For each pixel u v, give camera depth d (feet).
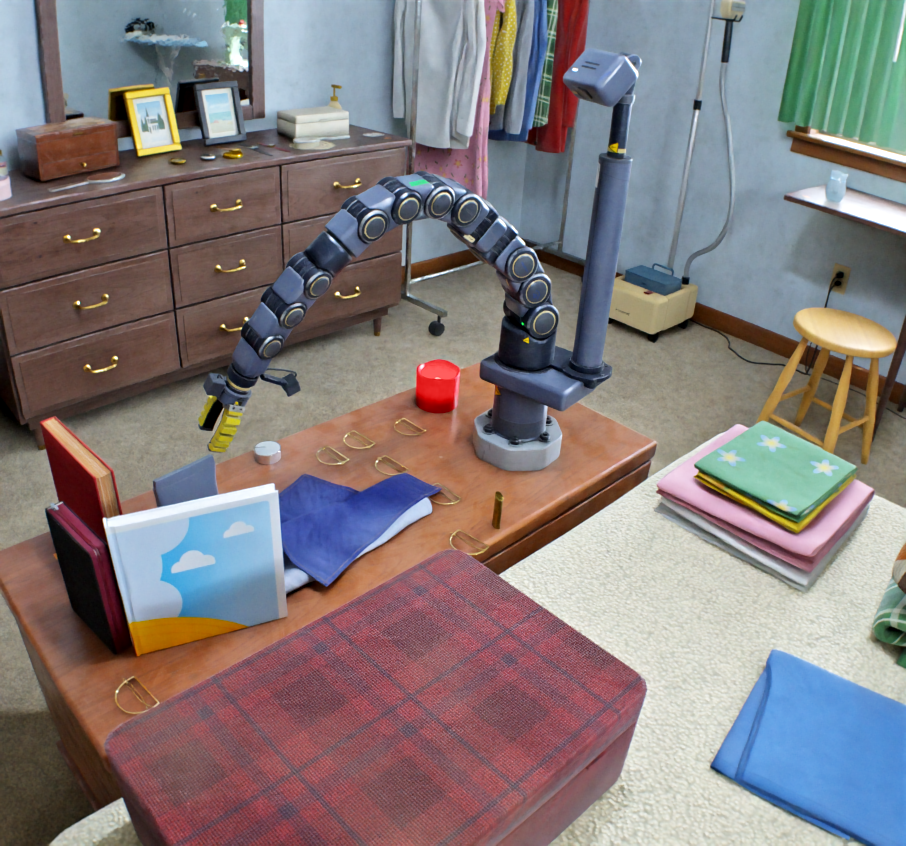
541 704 2.476
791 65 8.921
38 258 6.754
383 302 10.041
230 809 2.072
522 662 2.628
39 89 7.433
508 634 2.738
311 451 4.811
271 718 2.361
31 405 7.265
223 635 3.473
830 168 9.475
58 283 6.994
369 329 10.714
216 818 2.043
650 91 10.973
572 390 4.399
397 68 10.014
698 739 2.946
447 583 2.948
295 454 4.772
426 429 5.108
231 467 4.612
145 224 7.377
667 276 10.961
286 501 4.346
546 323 4.397
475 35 8.934
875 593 3.703
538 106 10.231
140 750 2.209
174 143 8.220
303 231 8.731
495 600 2.883
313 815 2.081
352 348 10.193
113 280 7.378
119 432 8.160
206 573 3.279
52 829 4.283
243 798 2.107
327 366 9.715
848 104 8.806
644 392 9.595
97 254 7.152
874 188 9.146
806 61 8.979
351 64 9.982
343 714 2.397
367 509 4.304
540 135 11.050
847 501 4.058
